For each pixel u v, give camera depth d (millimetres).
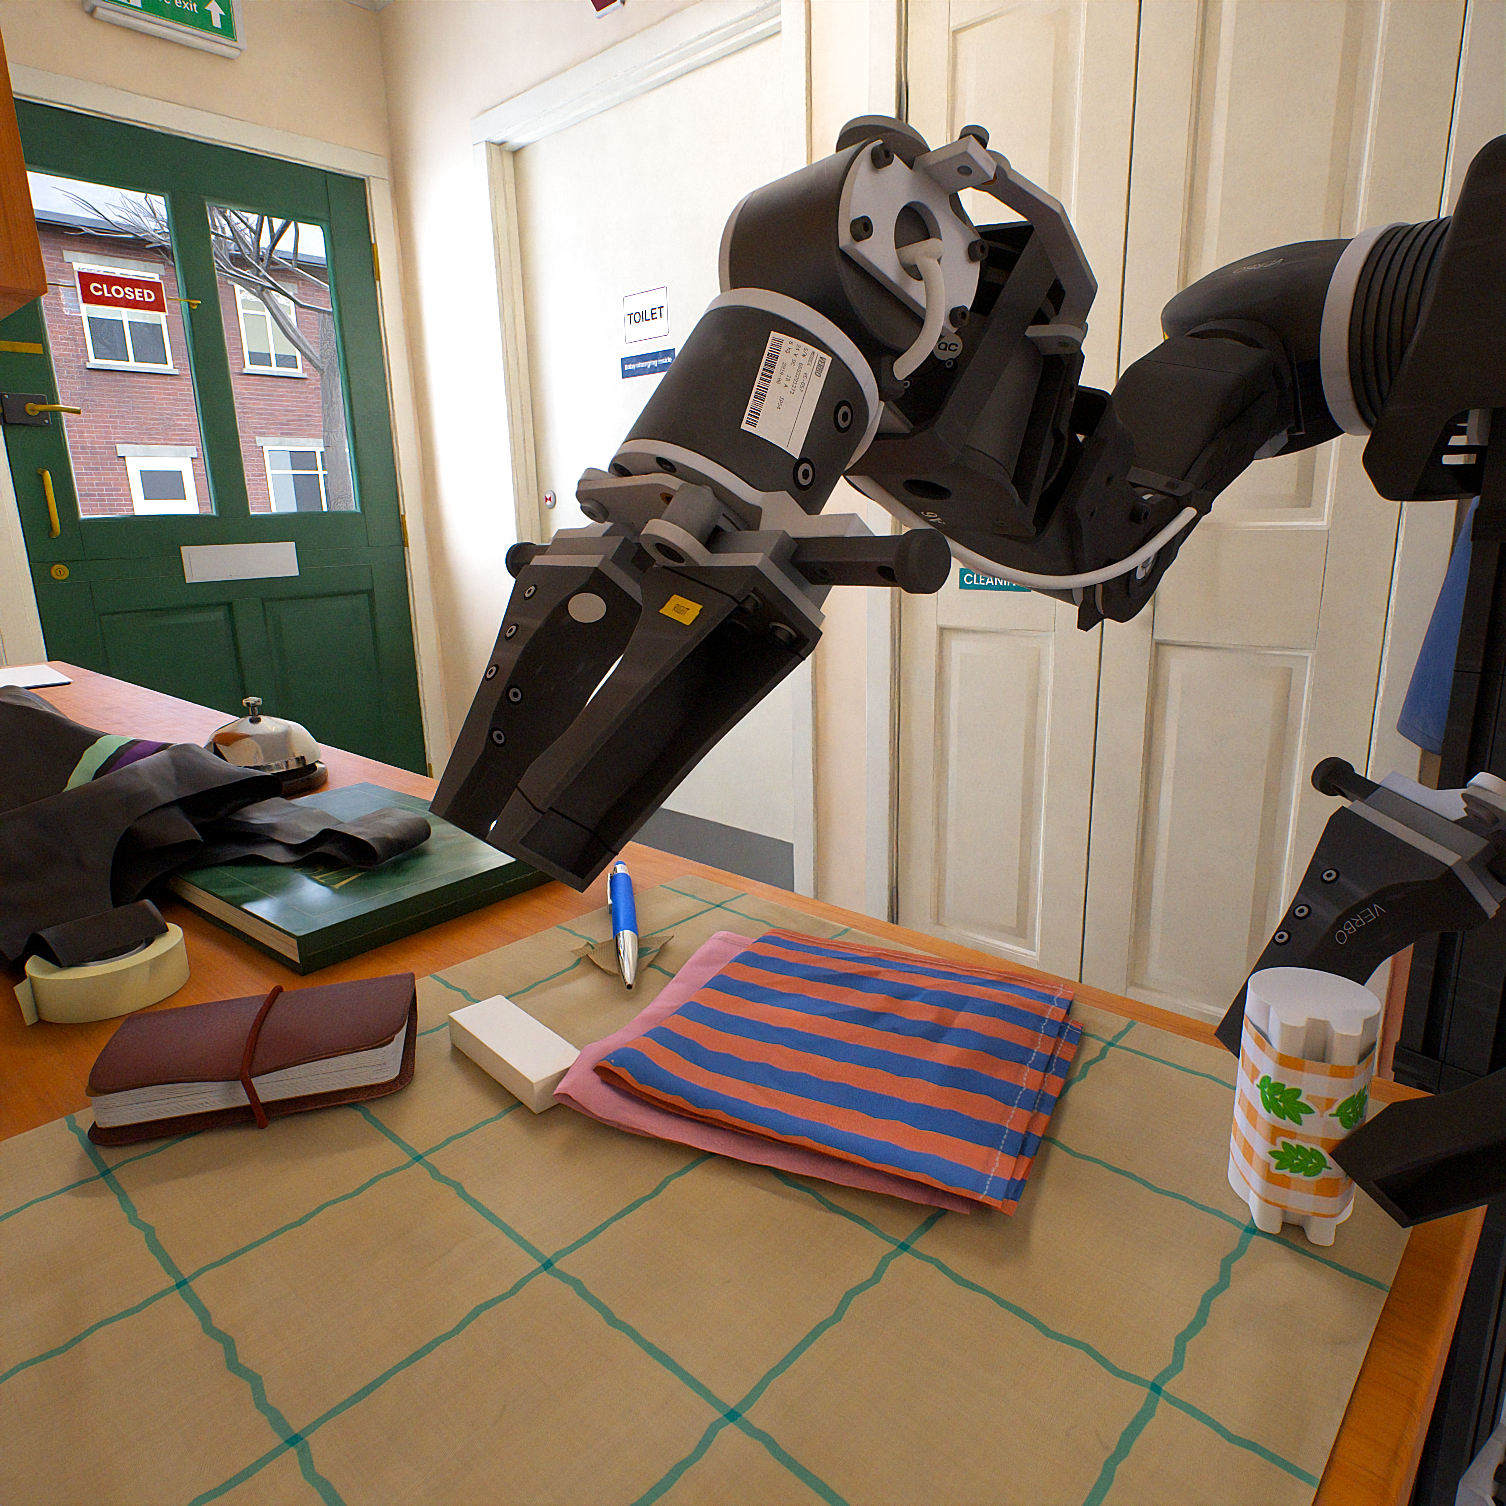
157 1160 298
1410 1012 528
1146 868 1731
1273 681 1527
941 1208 269
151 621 2583
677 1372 220
